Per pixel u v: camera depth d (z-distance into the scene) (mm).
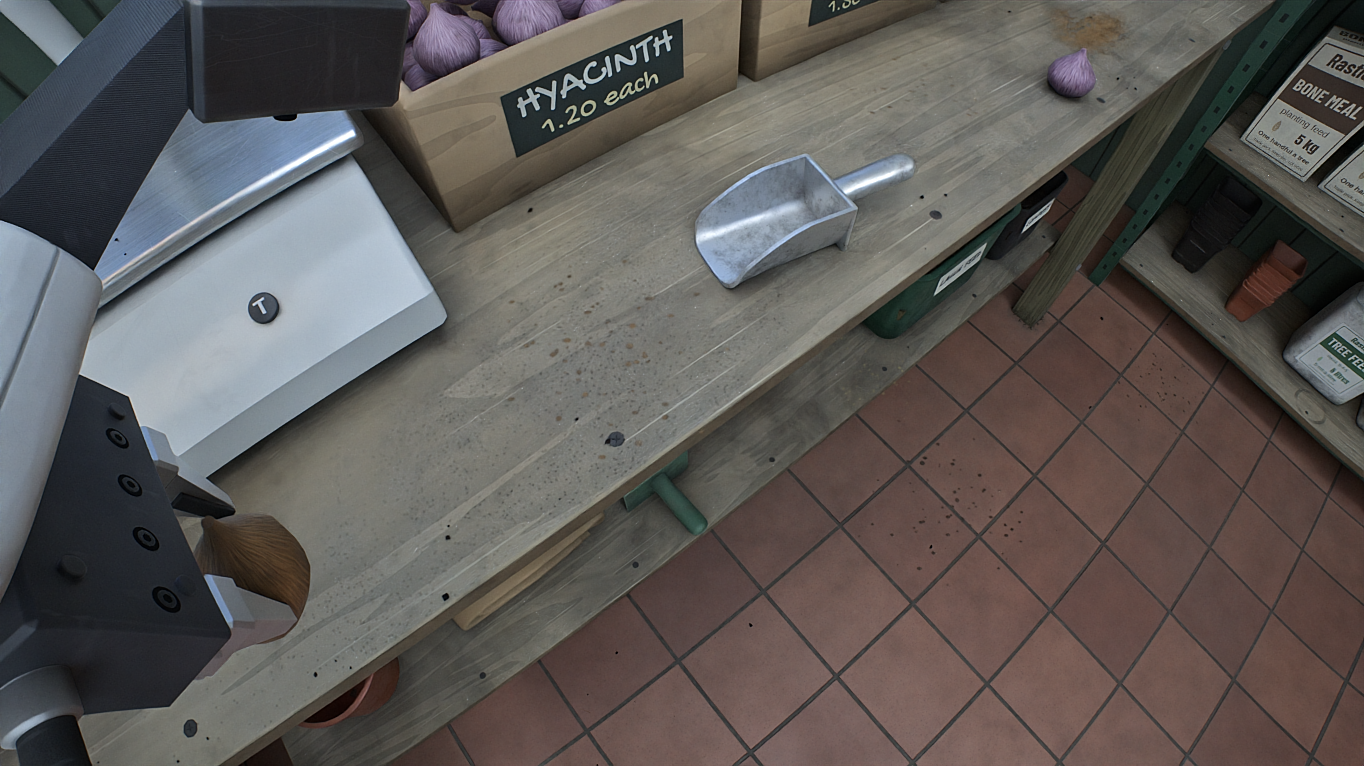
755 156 458
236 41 85
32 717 87
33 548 97
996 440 1250
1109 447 1235
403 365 365
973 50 548
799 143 466
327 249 326
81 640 96
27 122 83
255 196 308
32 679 90
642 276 398
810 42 515
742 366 362
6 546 60
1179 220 1438
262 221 317
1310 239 1218
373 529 312
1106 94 519
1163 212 1452
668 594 1103
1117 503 1169
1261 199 1278
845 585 1106
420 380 360
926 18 579
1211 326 1256
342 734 762
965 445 1246
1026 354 1360
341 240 329
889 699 1000
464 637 839
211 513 195
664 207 430
